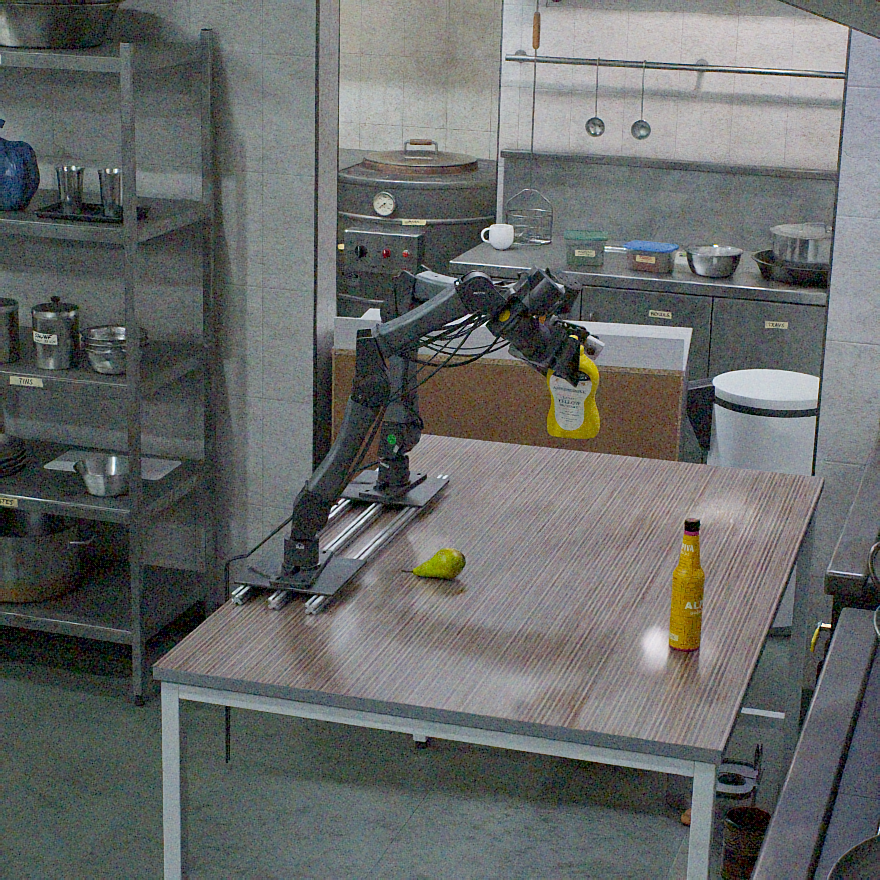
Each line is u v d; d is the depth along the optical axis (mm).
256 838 4218
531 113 7184
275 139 4894
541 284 3361
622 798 4449
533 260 6748
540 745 2984
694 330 6494
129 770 4523
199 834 4229
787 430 5291
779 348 6420
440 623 3353
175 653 3193
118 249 5114
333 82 4922
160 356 4931
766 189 6945
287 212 4936
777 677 5157
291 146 4885
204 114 4873
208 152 4896
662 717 2996
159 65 4572
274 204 4941
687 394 5305
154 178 5027
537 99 7163
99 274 5151
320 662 3172
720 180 6988
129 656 5182
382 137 8445
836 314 4567
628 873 4111
